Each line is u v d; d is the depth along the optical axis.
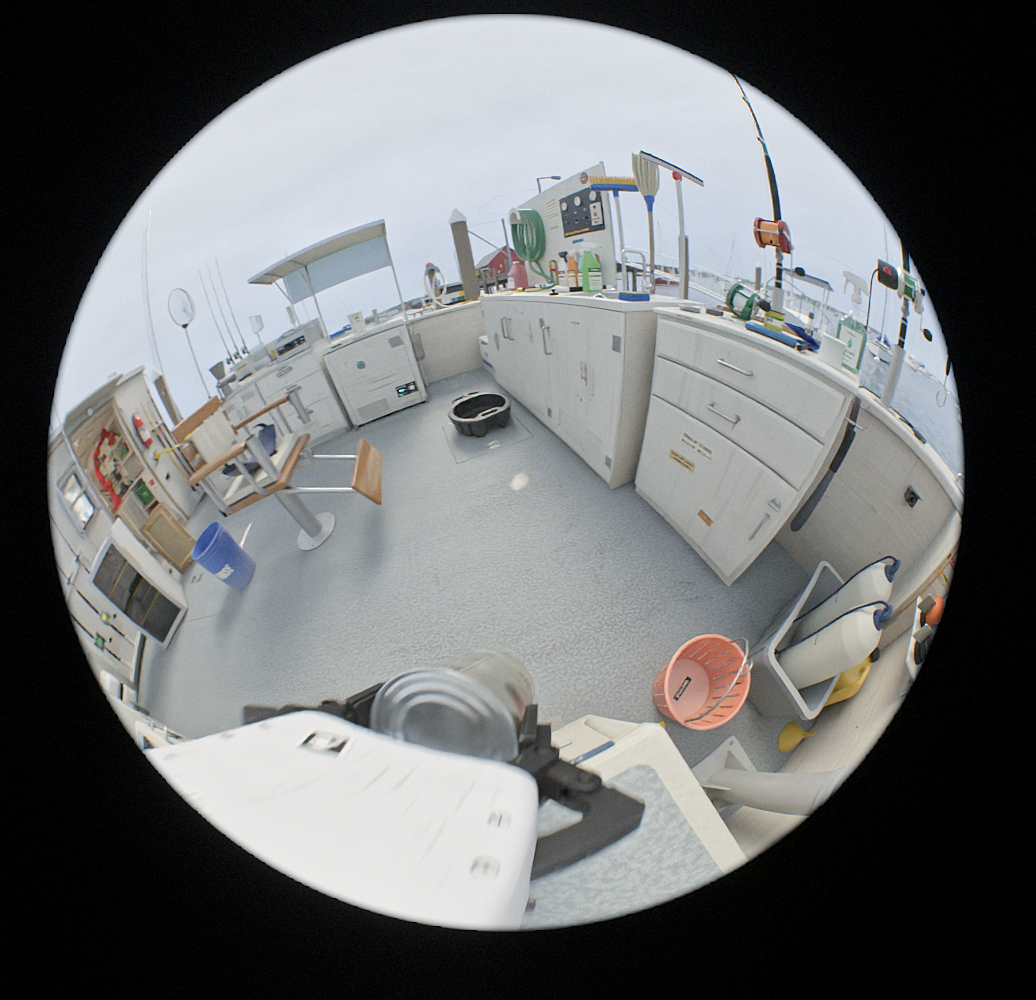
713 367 0.570
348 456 1.326
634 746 0.157
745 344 0.452
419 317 2.423
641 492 1.178
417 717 0.094
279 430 1.972
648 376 0.917
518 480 1.416
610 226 0.950
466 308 2.566
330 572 1.102
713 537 0.757
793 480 0.420
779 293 0.491
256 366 1.857
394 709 0.096
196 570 1.133
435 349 2.720
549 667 0.710
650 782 0.117
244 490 0.829
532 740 0.074
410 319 2.403
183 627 0.722
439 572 1.054
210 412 0.783
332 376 1.953
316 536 1.289
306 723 0.051
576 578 0.944
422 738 0.087
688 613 0.731
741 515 0.619
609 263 1.113
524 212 1.331
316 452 2.138
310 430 2.122
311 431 2.132
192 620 0.786
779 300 0.508
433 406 2.359
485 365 2.904
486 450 1.675
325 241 1.264
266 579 1.080
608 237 1.007
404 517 1.331
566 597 0.893
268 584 1.053
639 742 0.159
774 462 0.470
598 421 1.123
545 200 1.214
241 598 0.971
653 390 0.846
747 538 0.607
